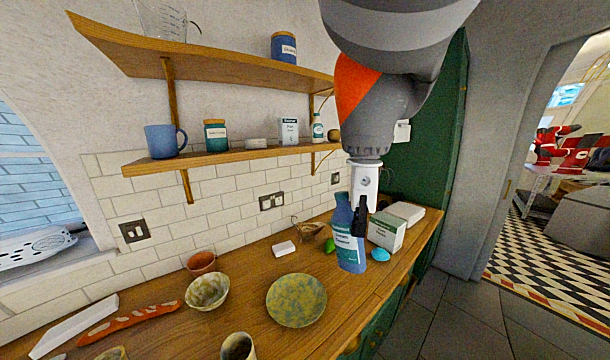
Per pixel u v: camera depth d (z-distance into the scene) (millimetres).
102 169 423
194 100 566
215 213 688
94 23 252
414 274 1298
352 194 315
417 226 910
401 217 918
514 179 1045
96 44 271
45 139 356
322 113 975
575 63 2519
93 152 407
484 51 1018
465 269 1349
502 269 1411
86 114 386
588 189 1588
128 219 487
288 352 358
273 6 661
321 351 359
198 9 497
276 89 765
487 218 1182
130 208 487
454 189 1372
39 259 420
